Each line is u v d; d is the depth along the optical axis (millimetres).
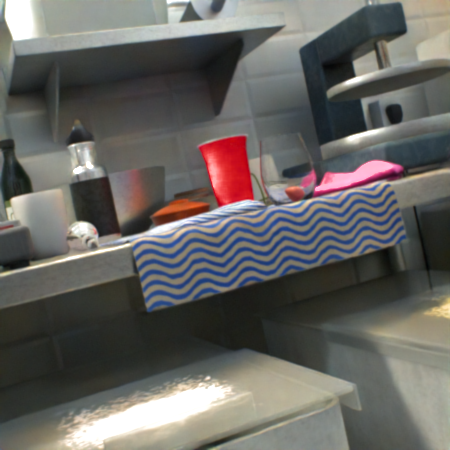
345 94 1378
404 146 1173
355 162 1261
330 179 1200
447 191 986
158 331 1532
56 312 1451
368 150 1216
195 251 826
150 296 800
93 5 1246
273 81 1679
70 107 1489
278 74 1686
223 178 1130
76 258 782
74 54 1230
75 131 1107
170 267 812
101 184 1106
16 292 755
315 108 1584
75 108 1493
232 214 939
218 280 833
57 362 1446
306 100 1711
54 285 771
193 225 847
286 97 1690
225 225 849
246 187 1138
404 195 957
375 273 1756
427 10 1871
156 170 1285
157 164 1555
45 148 1464
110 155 1516
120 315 1502
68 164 1480
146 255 804
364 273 1744
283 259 870
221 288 833
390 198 937
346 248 902
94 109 1509
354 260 1735
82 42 1205
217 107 1588
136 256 800
